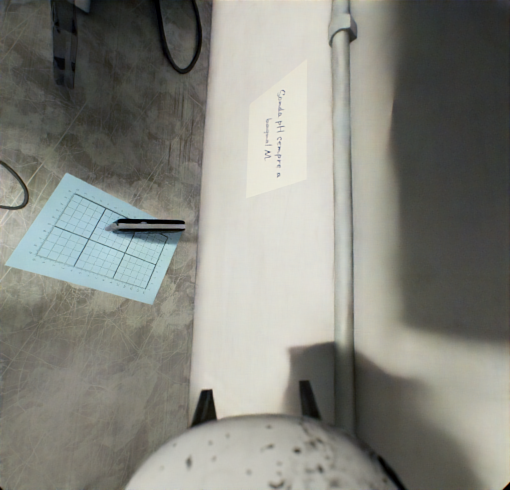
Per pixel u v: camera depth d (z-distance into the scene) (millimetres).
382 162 194
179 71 421
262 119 322
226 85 410
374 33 211
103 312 326
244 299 314
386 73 199
